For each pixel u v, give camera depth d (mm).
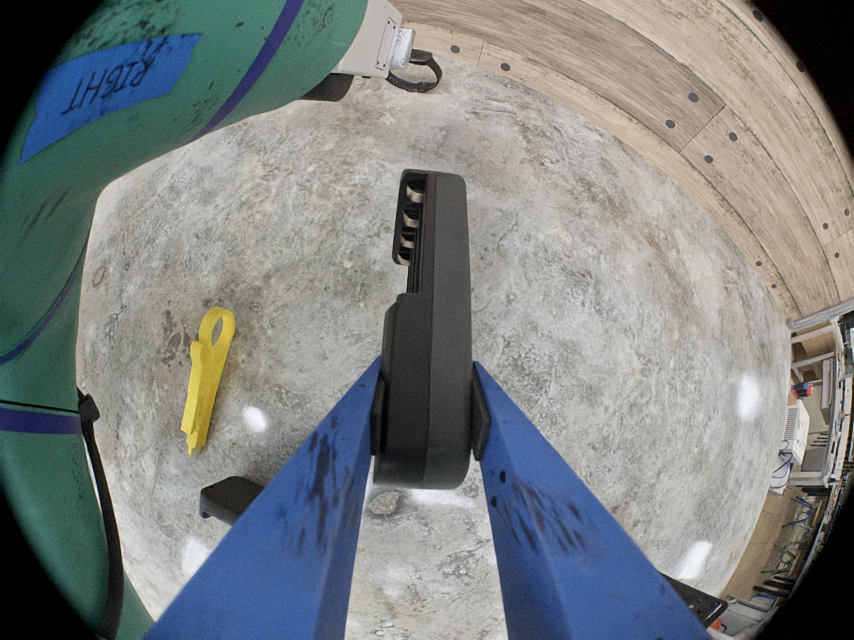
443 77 370
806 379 1308
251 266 281
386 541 235
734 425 289
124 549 176
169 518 208
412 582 225
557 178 338
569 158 350
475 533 243
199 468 230
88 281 253
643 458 270
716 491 263
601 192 342
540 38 289
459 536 241
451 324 92
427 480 78
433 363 86
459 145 335
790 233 238
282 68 59
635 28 192
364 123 333
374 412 72
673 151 329
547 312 296
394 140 329
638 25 184
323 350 270
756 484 268
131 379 238
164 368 247
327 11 51
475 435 79
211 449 236
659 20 156
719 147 257
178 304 264
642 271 321
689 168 332
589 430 273
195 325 262
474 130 344
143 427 229
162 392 241
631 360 294
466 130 343
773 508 1091
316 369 265
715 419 288
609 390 284
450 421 81
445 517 245
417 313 92
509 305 294
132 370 241
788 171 170
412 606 217
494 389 84
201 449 235
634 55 232
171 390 244
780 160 172
